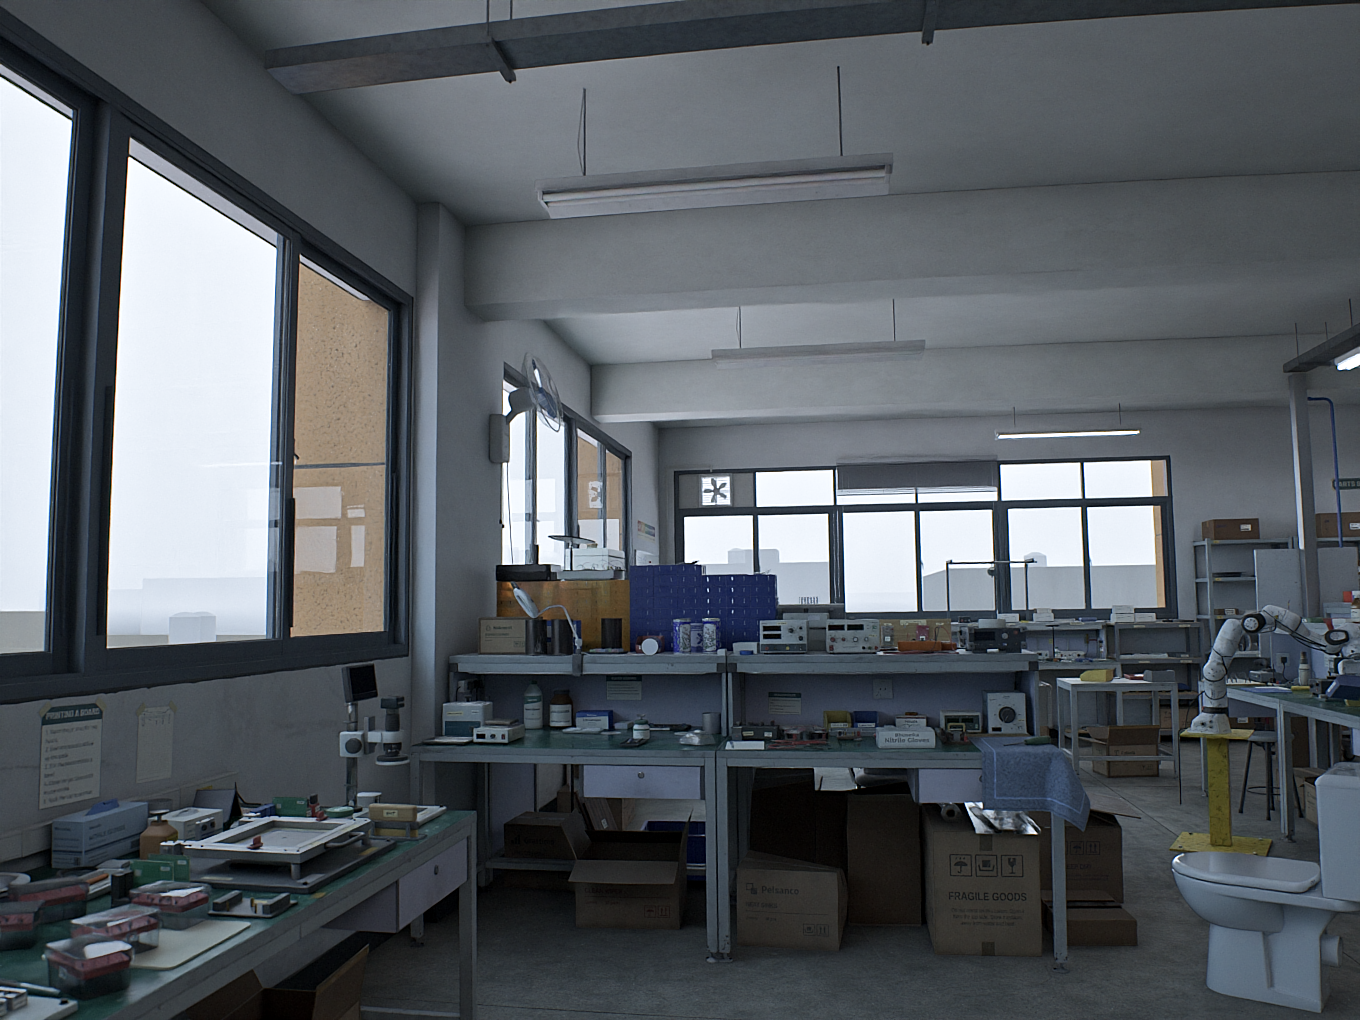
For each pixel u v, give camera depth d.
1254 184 4.349
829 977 3.653
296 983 3.402
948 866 3.885
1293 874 3.289
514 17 3.156
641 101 3.717
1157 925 4.126
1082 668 9.154
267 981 3.250
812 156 4.199
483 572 5.080
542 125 3.895
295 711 3.493
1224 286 5.960
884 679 4.564
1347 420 9.668
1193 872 3.405
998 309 6.449
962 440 10.252
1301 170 4.300
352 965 2.809
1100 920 3.908
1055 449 10.098
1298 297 6.171
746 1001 3.441
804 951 3.937
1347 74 3.477
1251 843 5.396
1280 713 5.536
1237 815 6.161
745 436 10.611
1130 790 7.085
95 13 2.561
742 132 3.977
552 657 4.461
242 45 3.239
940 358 7.441
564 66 3.460
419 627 4.466
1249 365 7.086
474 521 4.973
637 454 9.599
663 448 10.740
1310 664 6.748
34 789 2.319
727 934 3.838
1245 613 9.322
